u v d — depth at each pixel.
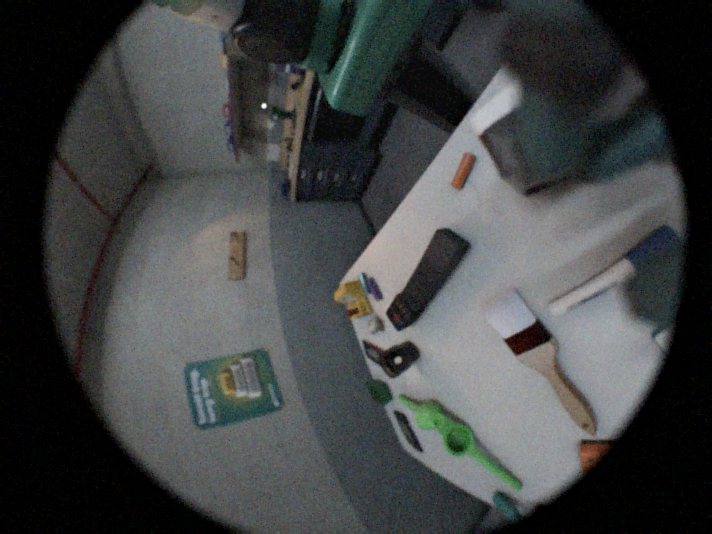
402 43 0.138
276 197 1.546
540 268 0.115
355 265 0.500
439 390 0.228
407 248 0.294
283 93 1.081
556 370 0.079
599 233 0.066
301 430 0.584
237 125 1.032
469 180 0.178
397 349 0.274
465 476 0.128
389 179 1.513
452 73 0.320
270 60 0.165
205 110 0.865
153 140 0.747
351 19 0.120
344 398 0.794
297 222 1.478
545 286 0.110
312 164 1.284
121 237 0.599
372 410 0.790
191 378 0.496
